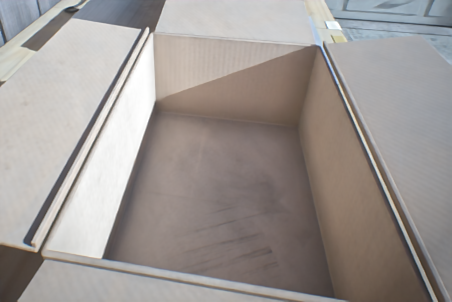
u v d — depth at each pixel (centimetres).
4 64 65.6
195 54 46.1
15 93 31.9
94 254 29.1
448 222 21.2
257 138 47.5
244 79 46.9
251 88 47.5
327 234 34.0
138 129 41.9
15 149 26.3
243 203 38.6
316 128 40.6
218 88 48.4
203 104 50.4
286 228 36.0
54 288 18.1
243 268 32.5
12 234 20.7
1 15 71.7
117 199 34.9
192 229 35.9
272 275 31.9
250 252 33.8
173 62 47.4
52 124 29.0
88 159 26.5
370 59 37.8
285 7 50.4
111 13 71.4
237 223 36.5
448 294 18.1
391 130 28.5
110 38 42.7
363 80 34.8
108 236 32.8
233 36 44.8
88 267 19.5
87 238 27.1
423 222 21.5
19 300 17.3
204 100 49.9
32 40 74.2
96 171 27.9
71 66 36.6
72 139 27.8
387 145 27.2
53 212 21.9
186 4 51.6
